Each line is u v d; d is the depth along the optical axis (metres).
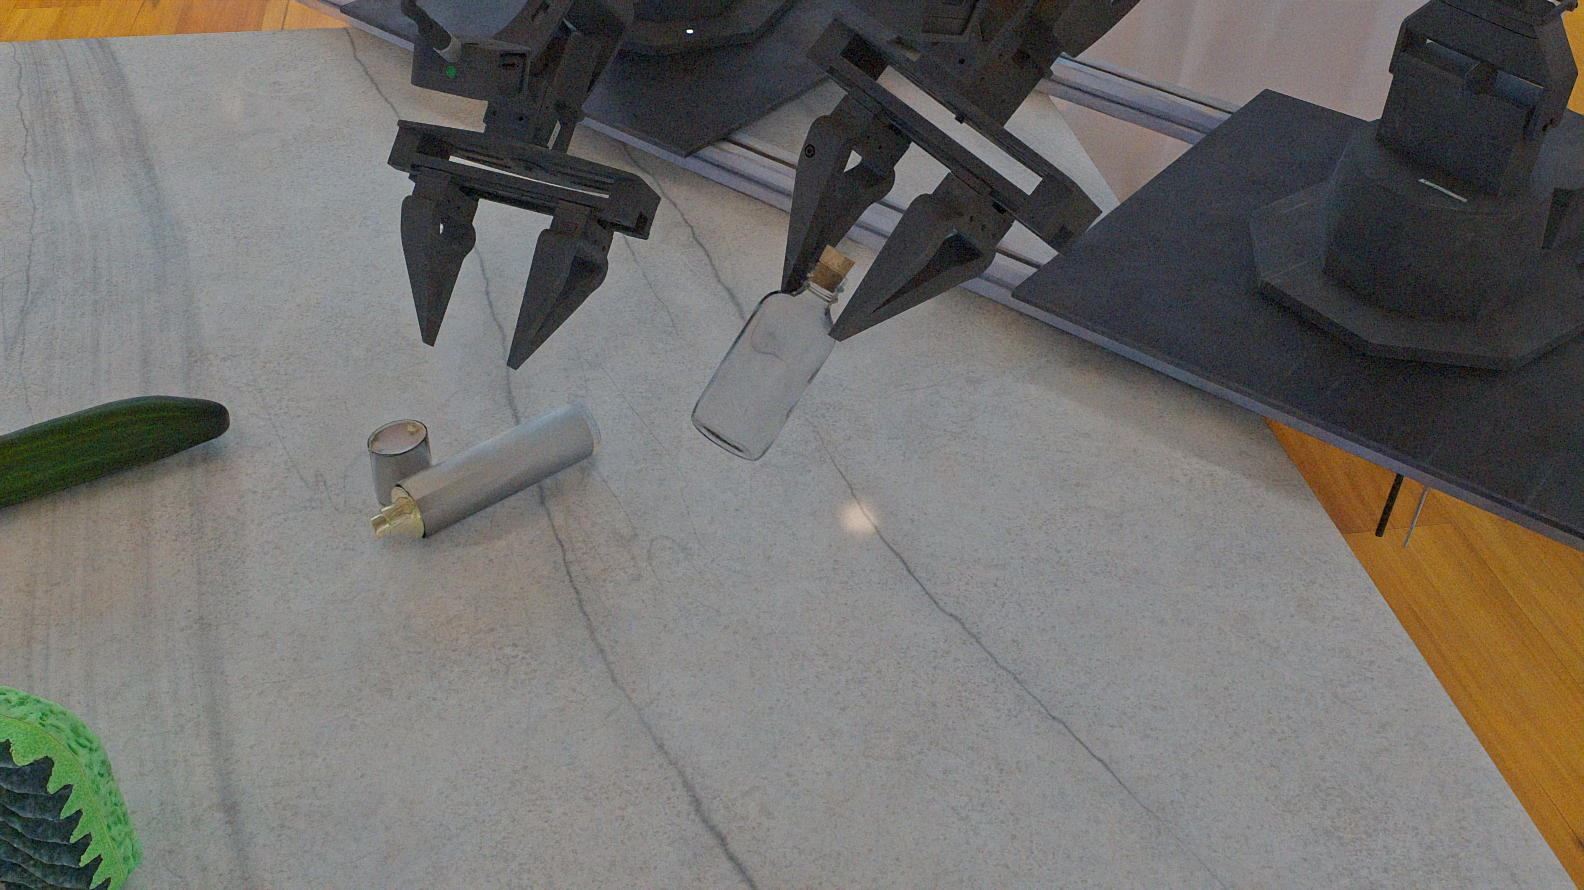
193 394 0.927
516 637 0.780
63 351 0.957
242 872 0.667
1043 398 0.951
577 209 0.824
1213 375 0.913
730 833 0.691
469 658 0.768
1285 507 0.877
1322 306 0.958
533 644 0.777
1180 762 0.731
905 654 0.779
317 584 0.805
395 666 0.762
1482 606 2.048
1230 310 0.967
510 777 0.712
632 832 0.690
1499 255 0.927
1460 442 0.870
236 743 0.722
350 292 1.018
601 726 0.737
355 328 0.986
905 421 0.928
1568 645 1.997
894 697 0.757
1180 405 0.949
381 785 0.706
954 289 1.043
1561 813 1.785
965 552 0.840
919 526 0.855
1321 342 0.943
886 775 0.719
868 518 0.859
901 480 0.885
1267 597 0.820
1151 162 2.103
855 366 0.971
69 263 1.034
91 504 0.848
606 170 0.815
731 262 1.061
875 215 1.061
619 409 0.929
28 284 1.013
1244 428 0.933
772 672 0.767
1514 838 0.702
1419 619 2.026
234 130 1.185
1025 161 0.662
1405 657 0.789
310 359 0.958
